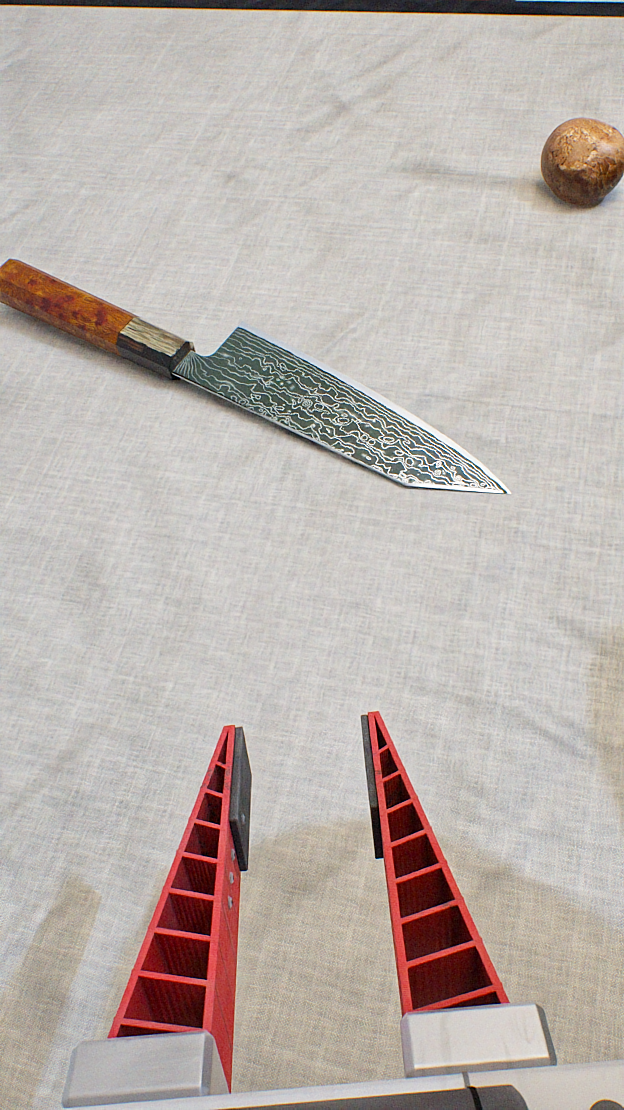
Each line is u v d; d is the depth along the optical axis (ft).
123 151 1.979
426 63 2.013
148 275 1.757
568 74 1.928
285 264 1.726
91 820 1.204
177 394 1.585
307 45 2.108
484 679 1.240
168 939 0.588
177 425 1.548
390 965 1.068
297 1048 1.035
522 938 1.066
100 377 1.629
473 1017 0.503
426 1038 0.495
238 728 0.760
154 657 1.320
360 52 2.067
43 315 1.660
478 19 2.078
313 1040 1.037
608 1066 0.440
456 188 1.780
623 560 1.309
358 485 1.436
